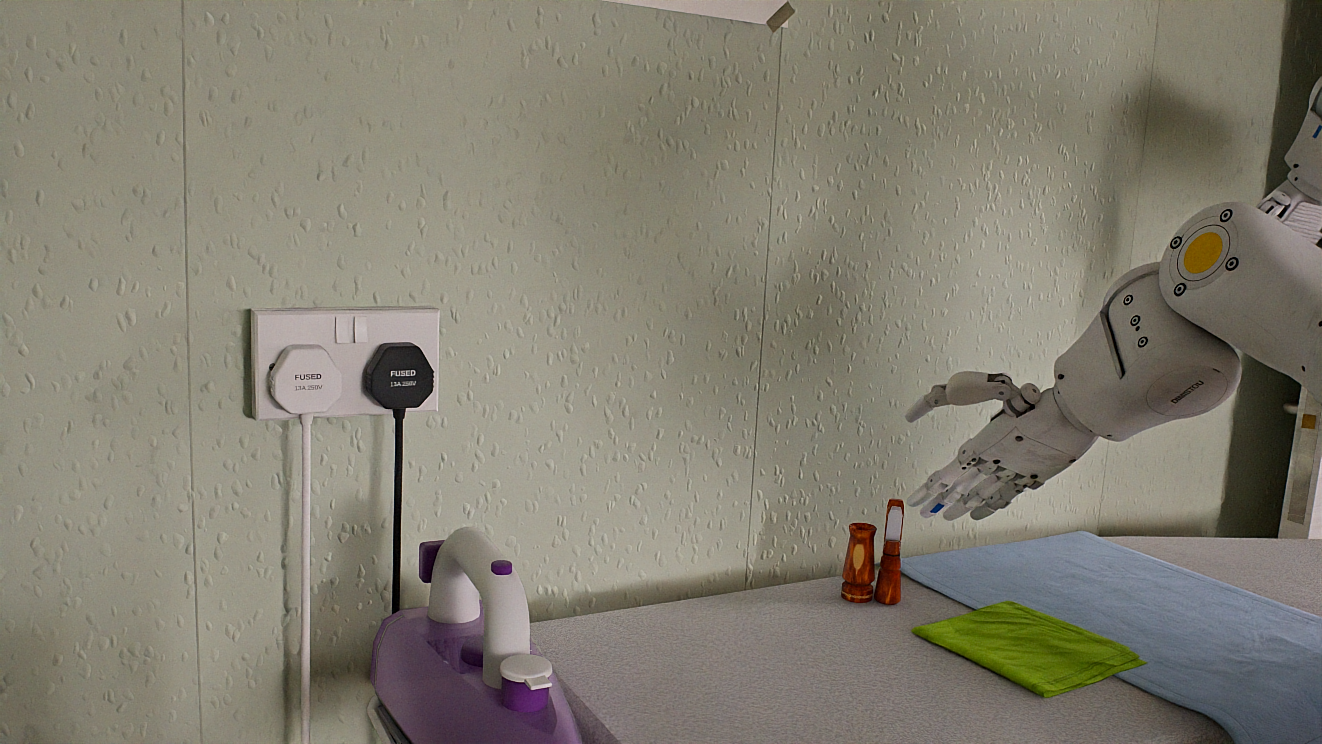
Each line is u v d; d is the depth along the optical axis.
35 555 0.821
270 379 0.842
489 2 0.909
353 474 0.926
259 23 0.829
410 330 0.895
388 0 0.871
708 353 1.070
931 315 1.195
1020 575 1.110
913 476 1.225
